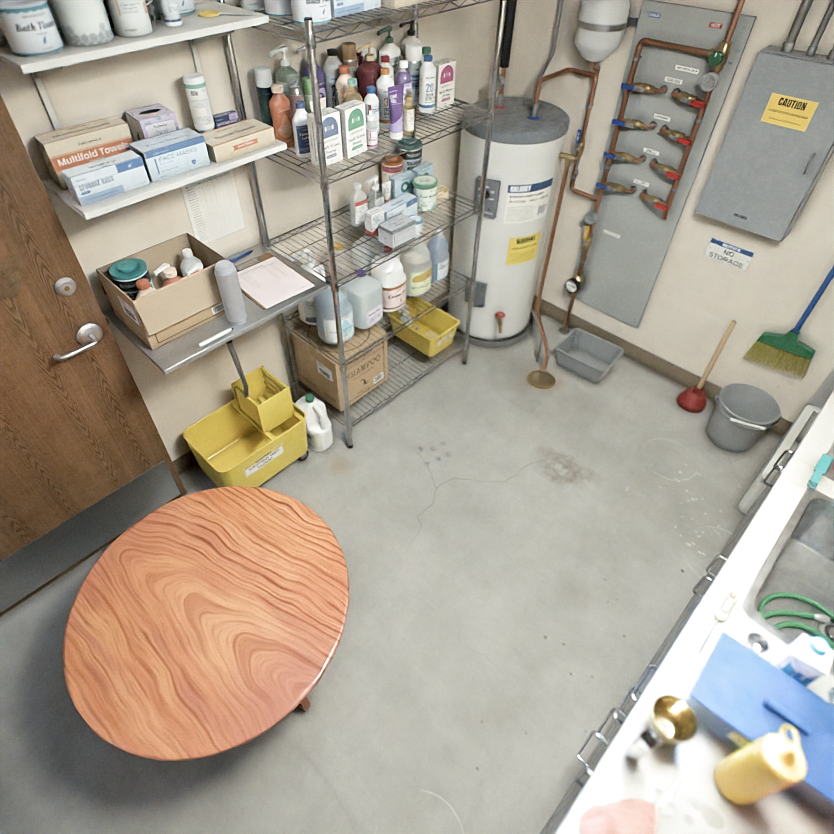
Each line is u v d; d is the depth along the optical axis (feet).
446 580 7.586
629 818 3.372
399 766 6.081
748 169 7.437
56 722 6.393
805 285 7.993
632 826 3.338
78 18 4.353
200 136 5.502
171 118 5.593
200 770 6.062
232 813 5.796
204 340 6.227
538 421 9.624
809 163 6.856
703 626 4.204
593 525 8.181
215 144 5.634
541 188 8.889
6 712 6.467
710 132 7.807
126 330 6.357
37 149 5.312
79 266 5.714
